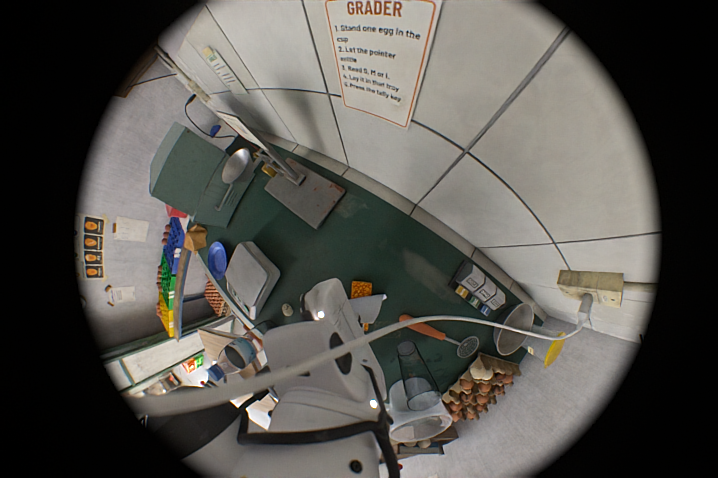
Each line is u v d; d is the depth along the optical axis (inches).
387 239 12.25
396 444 7.29
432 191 9.11
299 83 4.87
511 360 10.10
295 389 2.37
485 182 5.36
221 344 11.96
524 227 5.43
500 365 9.23
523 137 2.42
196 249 11.78
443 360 10.84
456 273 11.38
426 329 10.61
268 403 10.80
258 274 10.15
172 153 3.78
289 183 12.31
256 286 10.05
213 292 31.48
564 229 3.17
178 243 13.79
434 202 10.22
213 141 15.14
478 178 5.48
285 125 10.56
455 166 5.87
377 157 9.19
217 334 12.28
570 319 5.96
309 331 3.08
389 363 11.05
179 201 6.03
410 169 8.41
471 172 5.49
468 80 2.12
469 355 10.10
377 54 2.48
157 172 3.50
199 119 11.75
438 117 4.05
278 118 9.55
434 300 11.60
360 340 2.97
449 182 7.20
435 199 9.76
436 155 6.03
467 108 3.01
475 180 5.73
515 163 3.41
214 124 15.54
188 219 13.63
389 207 12.51
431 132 4.95
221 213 11.15
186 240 11.16
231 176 4.76
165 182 4.18
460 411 8.09
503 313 9.94
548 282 6.51
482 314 11.21
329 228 12.47
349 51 2.57
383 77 3.35
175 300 13.82
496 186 5.04
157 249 13.35
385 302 11.73
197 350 22.25
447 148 5.22
